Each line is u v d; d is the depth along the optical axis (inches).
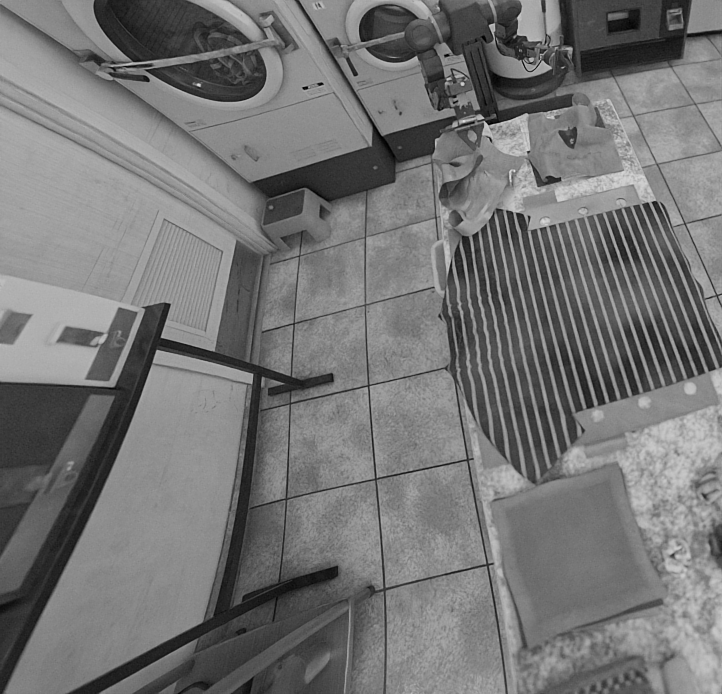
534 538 31.74
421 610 55.61
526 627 28.51
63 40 53.46
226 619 46.85
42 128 52.72
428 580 57.54
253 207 83.23
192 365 59.11
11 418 31.05
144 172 61.60
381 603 56.12
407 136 92.94
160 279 61.10
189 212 69.21
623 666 26.51
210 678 48.50
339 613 49.04
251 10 54.90
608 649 28.14
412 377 73.72
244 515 51.92
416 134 93.28
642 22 96.69
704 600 29.43
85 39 53.71
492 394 37.99
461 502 63.25
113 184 58.07
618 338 40.27
